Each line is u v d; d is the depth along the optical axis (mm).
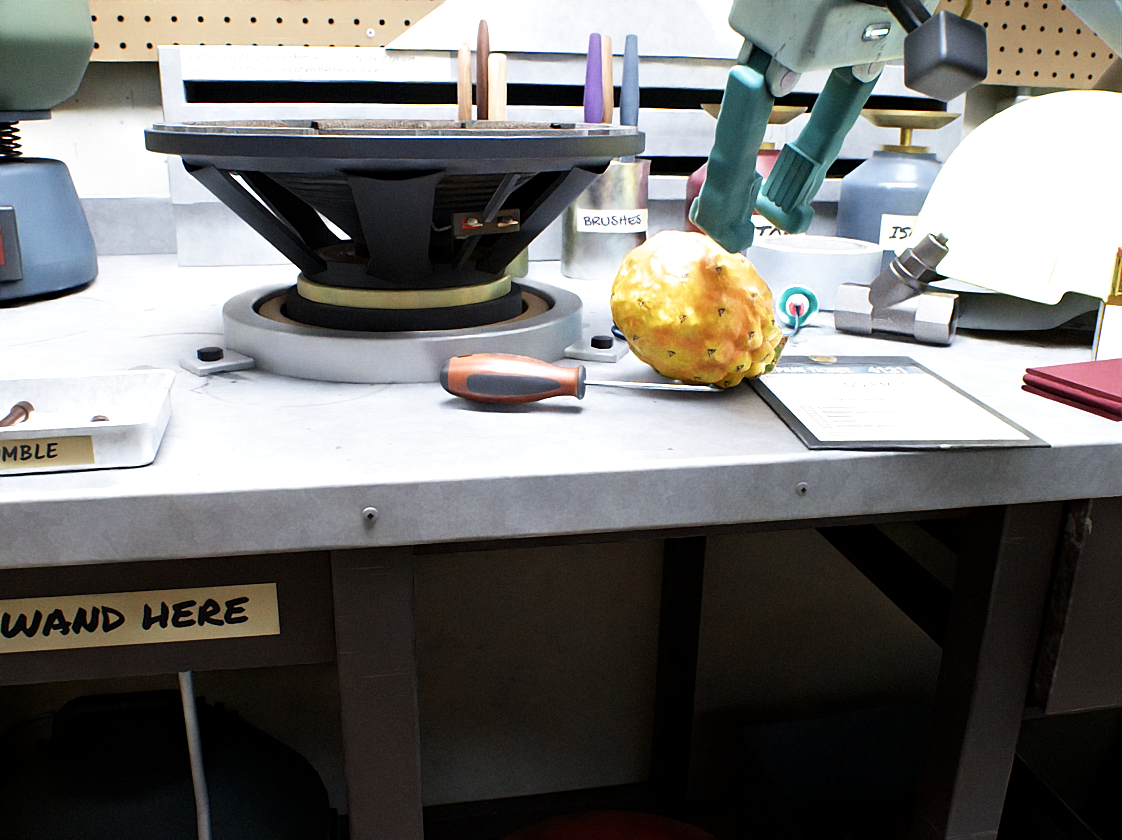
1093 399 535
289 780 948
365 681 508
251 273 913
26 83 730
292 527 427
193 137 515
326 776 1299
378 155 491
